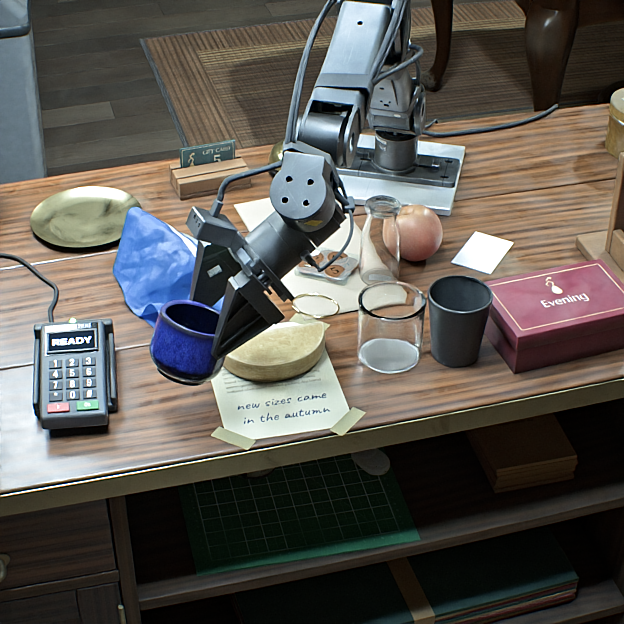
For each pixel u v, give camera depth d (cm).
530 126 211.1
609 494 178.6
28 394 155.5
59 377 151.3
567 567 192.7
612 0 322.8
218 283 148.7
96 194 191.2
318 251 178.7
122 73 430.5
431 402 155.3
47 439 149.1
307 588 189.4
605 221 188.1
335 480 180.5
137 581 165.1
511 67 436.0
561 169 200.0
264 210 189.1
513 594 188.5
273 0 480.9
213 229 138.0
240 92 418.0
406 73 174.9
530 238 184.1
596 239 180.9
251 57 439.3
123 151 387.8
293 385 157.5
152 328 166.4
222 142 193.1
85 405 148.2
